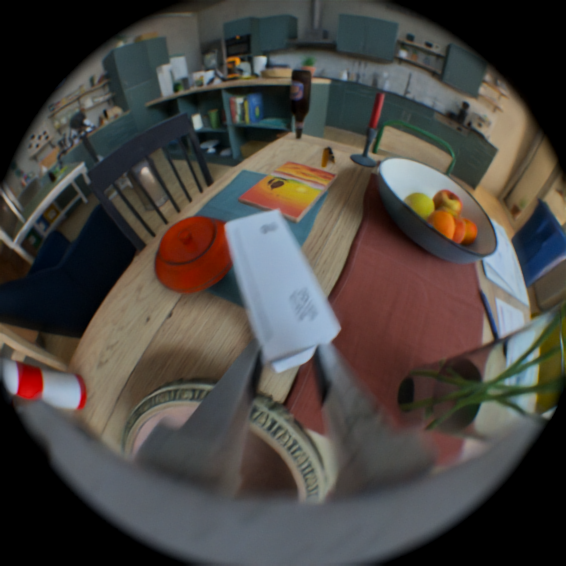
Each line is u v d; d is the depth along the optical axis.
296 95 0.383
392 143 0.648
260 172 0.412
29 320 0.268
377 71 1.649
